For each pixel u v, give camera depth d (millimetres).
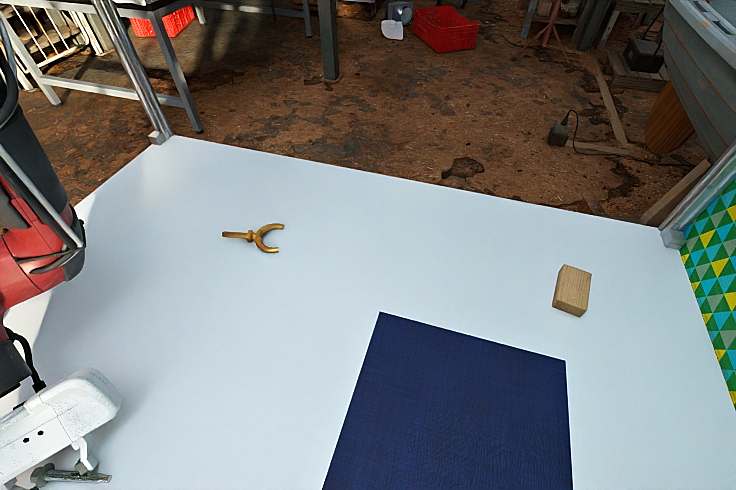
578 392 537
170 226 763
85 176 2057
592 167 2140
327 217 784
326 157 2190
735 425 506
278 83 2854
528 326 610
